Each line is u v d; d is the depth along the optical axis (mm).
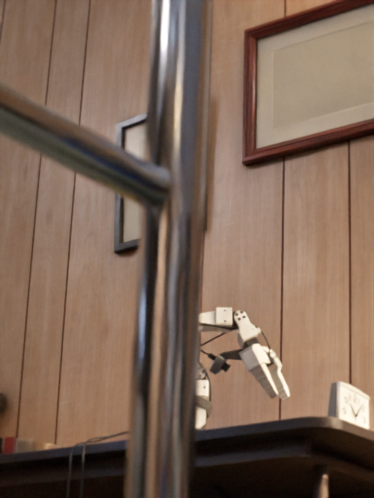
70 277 3280
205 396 2248
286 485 2411
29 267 3391
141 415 442
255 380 2810
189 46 493
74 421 3115
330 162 2867
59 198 3401
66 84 3531
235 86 3123
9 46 3754
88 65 3497
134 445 441
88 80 3477
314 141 2881
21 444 2463
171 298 455
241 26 3174
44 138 422
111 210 3261
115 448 2155
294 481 2367
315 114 2928
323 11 2973
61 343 3227
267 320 2841
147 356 449
